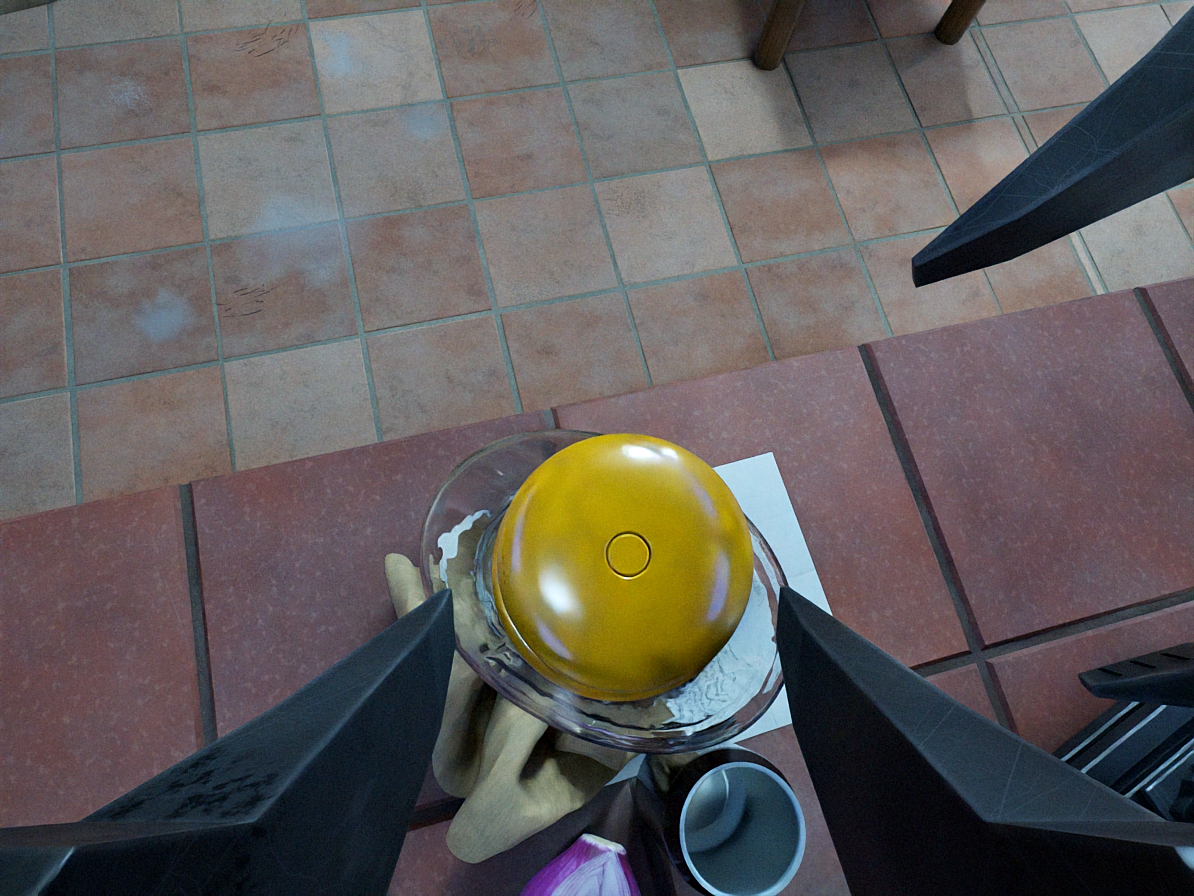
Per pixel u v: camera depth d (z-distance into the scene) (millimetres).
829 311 1653
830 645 101
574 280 1619
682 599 76
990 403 536
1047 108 1889
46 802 410
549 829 428
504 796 370
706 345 1600
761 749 452
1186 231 1812
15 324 1478
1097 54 1956
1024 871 62
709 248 1673
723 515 79
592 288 1617
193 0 1749
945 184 1789
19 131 1605
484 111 1729
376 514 473
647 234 1669
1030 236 115
